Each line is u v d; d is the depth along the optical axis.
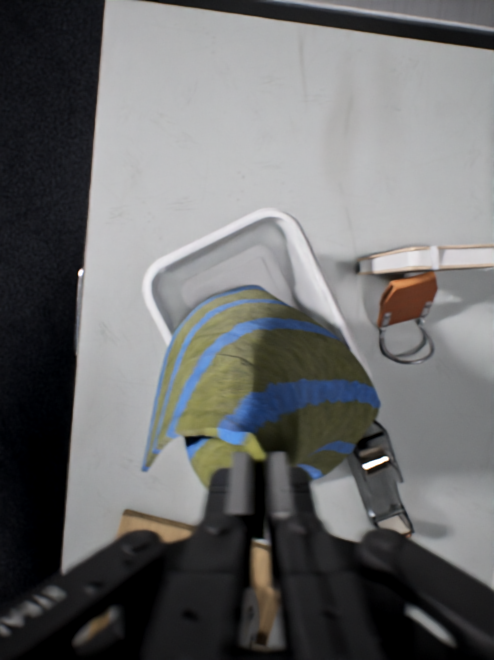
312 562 0.092
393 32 0.461
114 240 0.447
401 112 0.448
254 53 0.437
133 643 0.096
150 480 0.470
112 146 0.439
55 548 1.210
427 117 0.450
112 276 0.450
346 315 0.463
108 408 0.461
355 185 0.452
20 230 1.135
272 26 0.436
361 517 0.483
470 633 0.076
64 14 1.095
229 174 0.446
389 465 0.423
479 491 0.487
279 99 0.442
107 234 0.446
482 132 0.453
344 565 0.098
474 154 0.455
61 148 1.122
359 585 0.094
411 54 0.444
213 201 0.448
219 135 0.442
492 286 0.468
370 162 0.451
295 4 0.436
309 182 0.450
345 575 0.082
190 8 0.432
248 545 0.113
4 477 1.188
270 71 0.439
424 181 0.455
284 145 0.446
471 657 0.077
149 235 0.448
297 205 0.452
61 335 1.162
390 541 0.096
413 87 0.447
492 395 0.478
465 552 0.492
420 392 0.474
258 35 0.436
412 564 0.091
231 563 0.092
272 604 0.473
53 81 1.107
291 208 0.452
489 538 0.492
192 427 0.172
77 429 0.462
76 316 0.527
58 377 1.171
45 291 1.150
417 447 0.479
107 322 0.453
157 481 0.470
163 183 0.444
